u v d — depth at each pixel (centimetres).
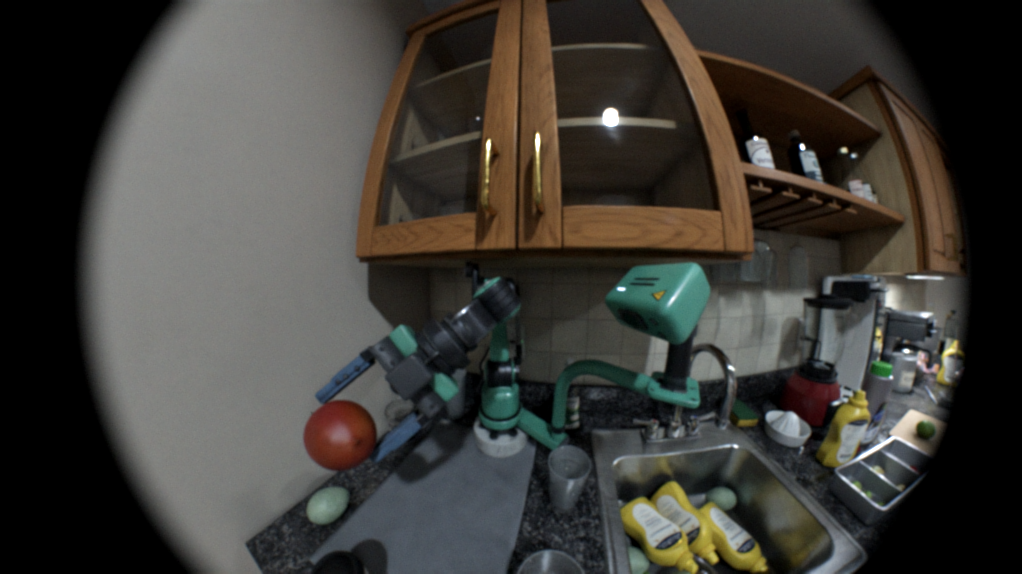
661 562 12.4
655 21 17.8
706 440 30.1
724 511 18.5
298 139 19.7
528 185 23.2
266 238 17.9
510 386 39.2
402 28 31.4
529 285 55.3
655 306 12.9
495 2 24.8
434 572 10.4
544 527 18.9
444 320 15.8
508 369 38.9
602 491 24.5
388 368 12.3
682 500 22.0
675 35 17.2
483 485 27.0
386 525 15.4
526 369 55.4
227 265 12.4
